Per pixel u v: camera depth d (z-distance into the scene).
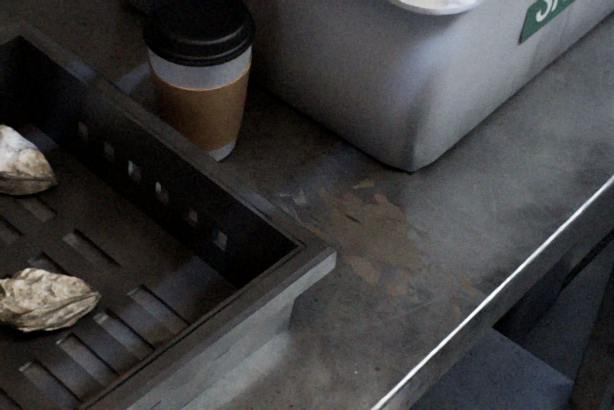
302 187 0.827
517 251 0.799
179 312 0.748
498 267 0.789
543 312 1.847
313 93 0.845
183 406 0.709
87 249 0.783
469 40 0.772
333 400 0.718
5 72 0.812
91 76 0.784
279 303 0.687
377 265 0.786
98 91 0.775
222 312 0.667
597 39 0.942
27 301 0.719
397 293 0.771
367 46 0.778
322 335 0.748
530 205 0.826
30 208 0.803
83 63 0.791
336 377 0.728
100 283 0.760
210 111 0.791
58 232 0.785
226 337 0.664
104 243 0.781
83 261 0.771
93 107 0.784
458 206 0.822
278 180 0.830
